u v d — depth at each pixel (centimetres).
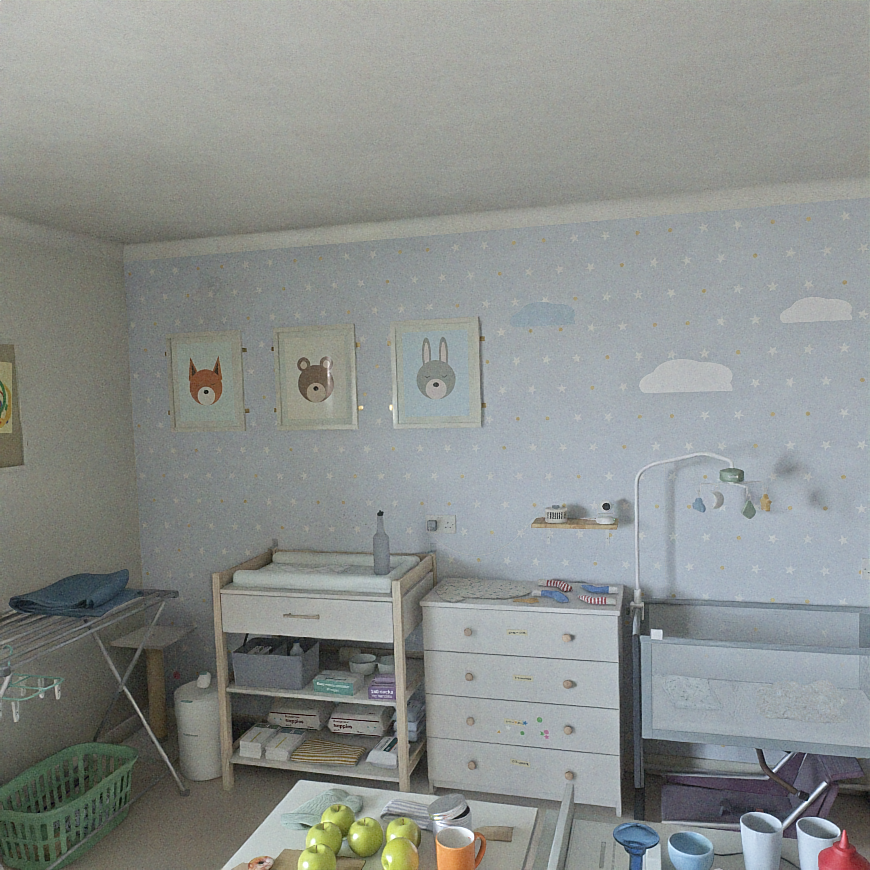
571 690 312.7
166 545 407.5
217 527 398.4
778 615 327.8
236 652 345.6
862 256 308.8
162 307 397.1
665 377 332.8
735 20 165.1
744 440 326.1
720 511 330.9
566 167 275.5
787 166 283.6
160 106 204.2
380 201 317.5
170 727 405.0
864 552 316.9
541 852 168.5
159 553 409.1
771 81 200.4
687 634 335.6
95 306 381.2
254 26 160.9
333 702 382.0
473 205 330.1
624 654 346.7
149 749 380.8
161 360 399.7
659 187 309.0
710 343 326.8
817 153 267.9
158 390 401.6
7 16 153.3
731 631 333.4
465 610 322.3
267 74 185.6
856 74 197.5
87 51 170.1
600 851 166.4
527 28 165.8
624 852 165.8
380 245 362.9
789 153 266.8
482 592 334.0
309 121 219.4
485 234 349.1
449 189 301.5
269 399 384.7
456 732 327.5
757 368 322.6
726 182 304.4
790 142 254.1
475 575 362.8
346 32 164.9
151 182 277.8
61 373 358.9
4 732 325.4
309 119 217.7
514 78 192.9
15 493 332.4
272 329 381.2
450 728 328.1
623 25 165.8
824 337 314.8
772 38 174.6
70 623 297.1
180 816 323.9
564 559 350.8
